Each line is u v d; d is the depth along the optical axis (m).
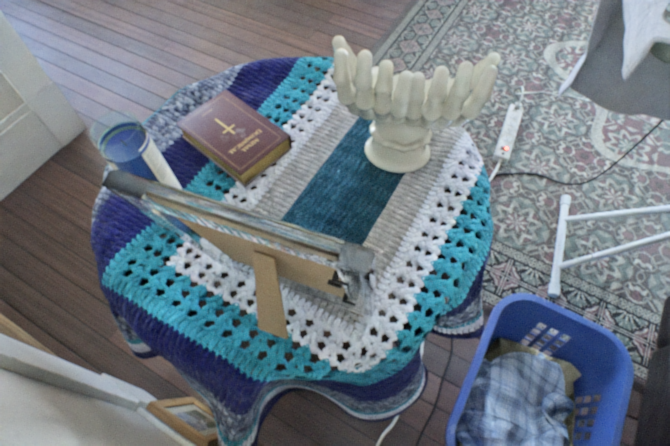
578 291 1.379
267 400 0.740
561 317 1.100
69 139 1.729
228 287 0.599
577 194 1.578
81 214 1.553
